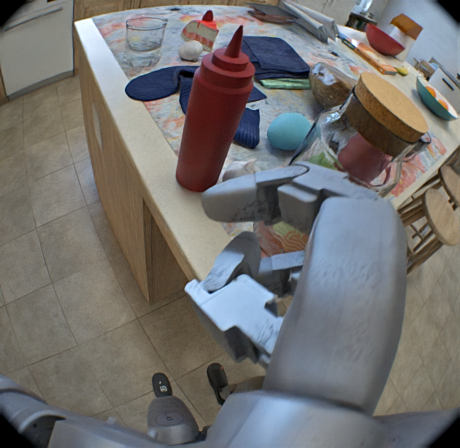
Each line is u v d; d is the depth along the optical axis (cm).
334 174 12.8
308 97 53.9
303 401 5.3
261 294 11.5
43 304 97.1
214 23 50.8
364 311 6.6
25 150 130.2
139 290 114.0
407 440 10.4
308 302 7.6
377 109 15.5
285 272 18.3
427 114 80.2
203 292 12.0
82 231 119.1
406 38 101.2
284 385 6.4
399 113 15.1
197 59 51.4
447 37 253.9
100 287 109.5
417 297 150.2
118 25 55.3
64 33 127.8
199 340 110.0
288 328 7.6
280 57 53.5
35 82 145.3
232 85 21.5
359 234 8.3
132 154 35.3
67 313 99.2
